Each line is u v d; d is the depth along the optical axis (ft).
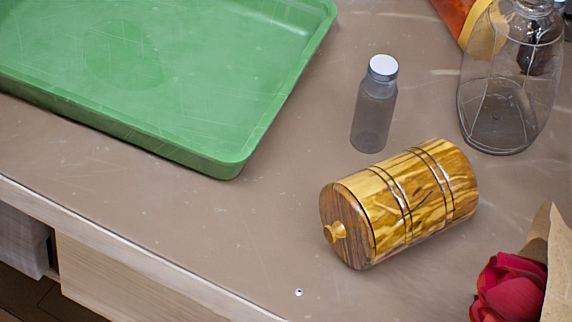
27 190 3.392
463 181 3.252
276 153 3.549
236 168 3.400
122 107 3.591
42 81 3.448
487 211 3.482
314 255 3.326
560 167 3.618
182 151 3.407
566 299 2.670
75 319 5.275
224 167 3.379
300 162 3.535
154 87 3.655
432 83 3.794
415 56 3.865
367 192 3.163
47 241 4.013
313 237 3.365
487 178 3.563
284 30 3.866
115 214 3.351
